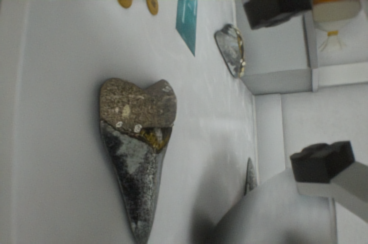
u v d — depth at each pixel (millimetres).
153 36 262
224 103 463
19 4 141
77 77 170
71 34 167
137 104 186
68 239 152
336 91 658
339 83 635
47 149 146
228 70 505
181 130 302
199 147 346
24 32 137
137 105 186
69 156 160
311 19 527
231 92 512
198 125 349
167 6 294
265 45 558
